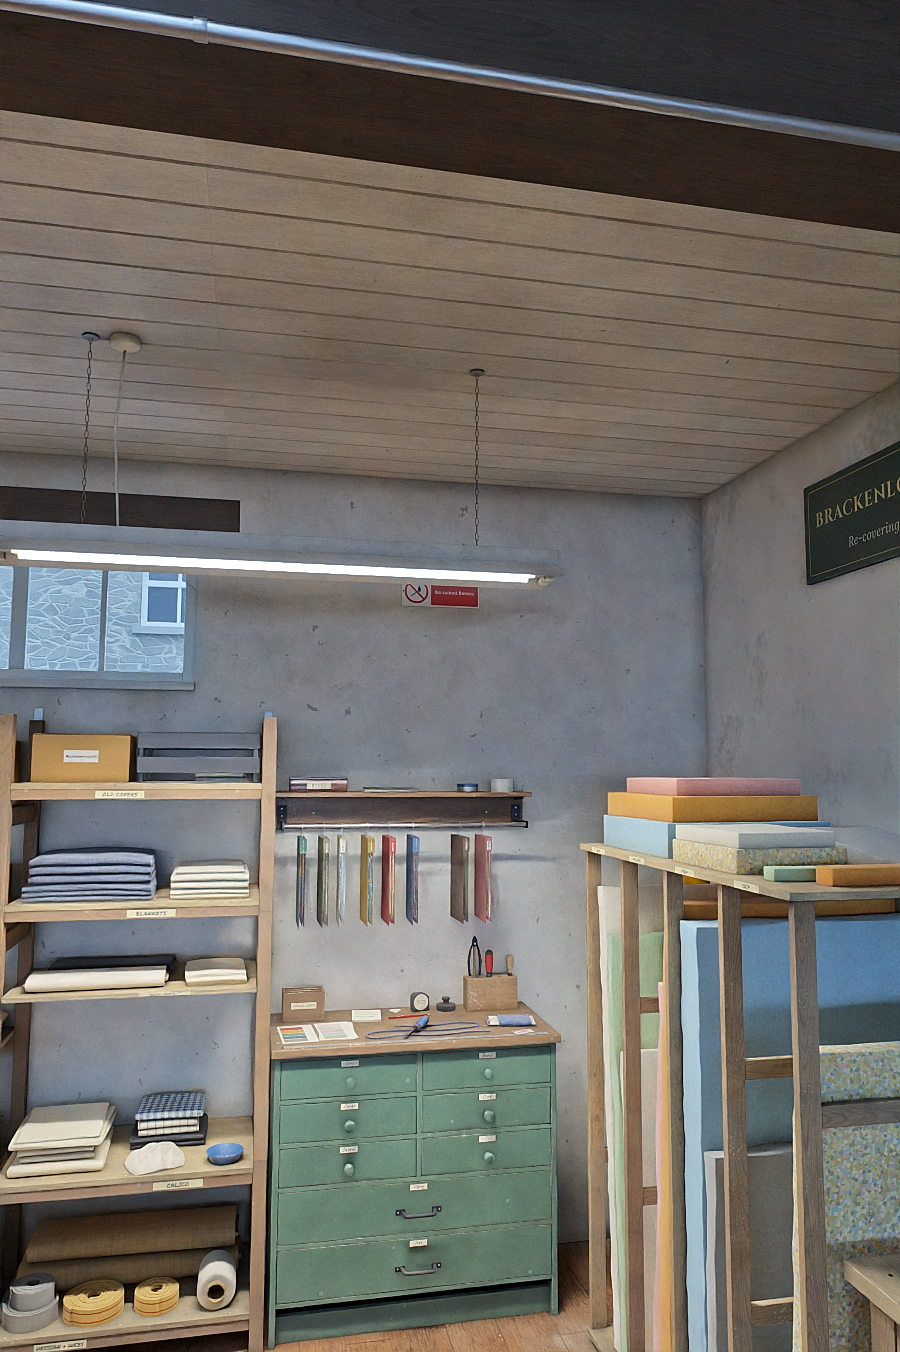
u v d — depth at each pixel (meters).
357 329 2.525
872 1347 1.841
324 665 3.693
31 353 2.688
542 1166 3.222
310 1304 3.025
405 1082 3.154
